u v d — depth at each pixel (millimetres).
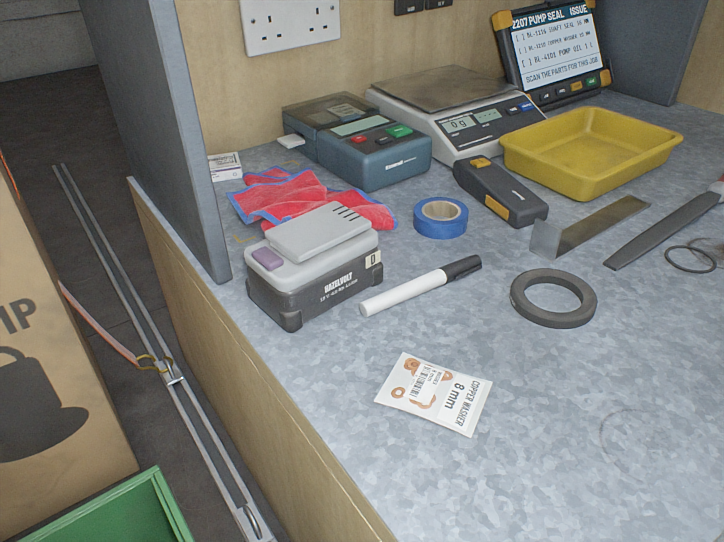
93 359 791
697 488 346
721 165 703
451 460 366
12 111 1925
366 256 492
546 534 325
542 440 377
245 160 751
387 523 332
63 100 2005
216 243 500
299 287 454
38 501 683
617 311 482
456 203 604
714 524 327
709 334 456
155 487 518
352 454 372
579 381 419
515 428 386
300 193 604
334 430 388
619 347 447
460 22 894
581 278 521
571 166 703
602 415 393
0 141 1710
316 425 392
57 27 2226
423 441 379
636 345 448
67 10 2213
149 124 515
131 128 599
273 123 786
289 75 763
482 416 395
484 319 478
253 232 602
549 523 330
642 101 894
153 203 660
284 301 453
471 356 443
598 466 360
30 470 653
